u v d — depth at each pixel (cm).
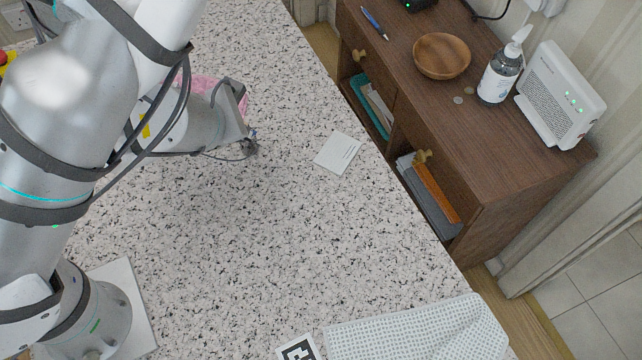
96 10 37.3
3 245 46.3
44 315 55.2
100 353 86.2
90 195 50.1
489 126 111.1
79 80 40.0
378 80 130.9
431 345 90.6
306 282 96.1
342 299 94.6
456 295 95.7
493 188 103.1
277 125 114.9
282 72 123.1
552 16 109.3
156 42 38.6
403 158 147.3
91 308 78.1
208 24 130.6
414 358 89.4
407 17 128.0
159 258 98.0
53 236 48.4
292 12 237.9
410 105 115.7
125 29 38.0
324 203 104.9
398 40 123.9
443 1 131.3
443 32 125.6
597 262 180.5
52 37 49.7
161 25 38.3
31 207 44.4
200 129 72.5
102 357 86.5
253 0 135.6
